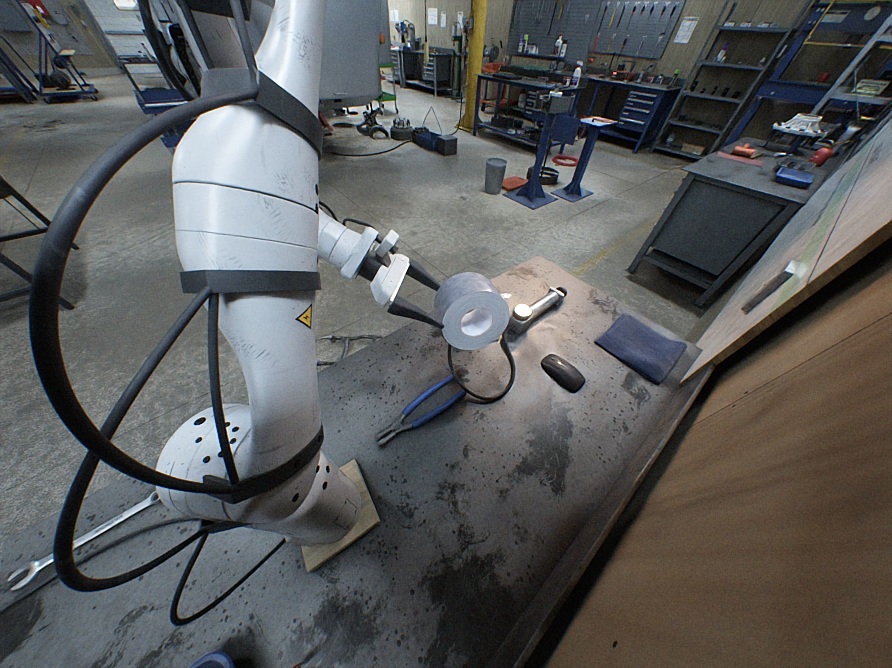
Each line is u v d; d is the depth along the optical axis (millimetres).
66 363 1665
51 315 86
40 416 1447
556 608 337
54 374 88
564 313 831
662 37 4583
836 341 340
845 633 137
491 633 388
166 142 2771
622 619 277
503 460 543
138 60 5024
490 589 418
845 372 283
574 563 383
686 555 271
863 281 401
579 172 3449
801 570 175
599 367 702
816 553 175
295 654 368
